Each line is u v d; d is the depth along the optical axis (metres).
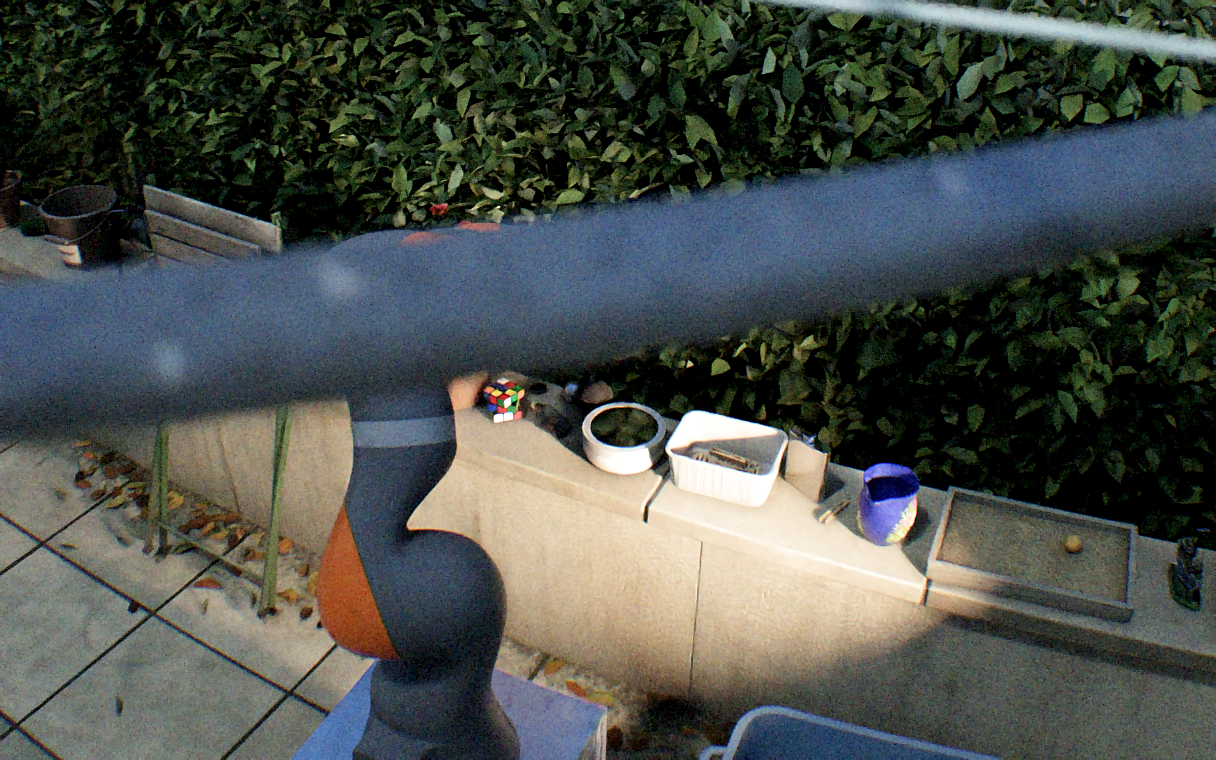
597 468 1.881
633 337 0.144
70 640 2.034
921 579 1.578
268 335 0.129
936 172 0.162
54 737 1.781
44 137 3.033
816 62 1.903
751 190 0.159
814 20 1.875
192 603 2.176
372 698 1.318
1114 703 1.485
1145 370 1.758
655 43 2.151
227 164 2.688
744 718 1.676
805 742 1.673
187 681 1.961
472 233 0.146
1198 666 1.366
